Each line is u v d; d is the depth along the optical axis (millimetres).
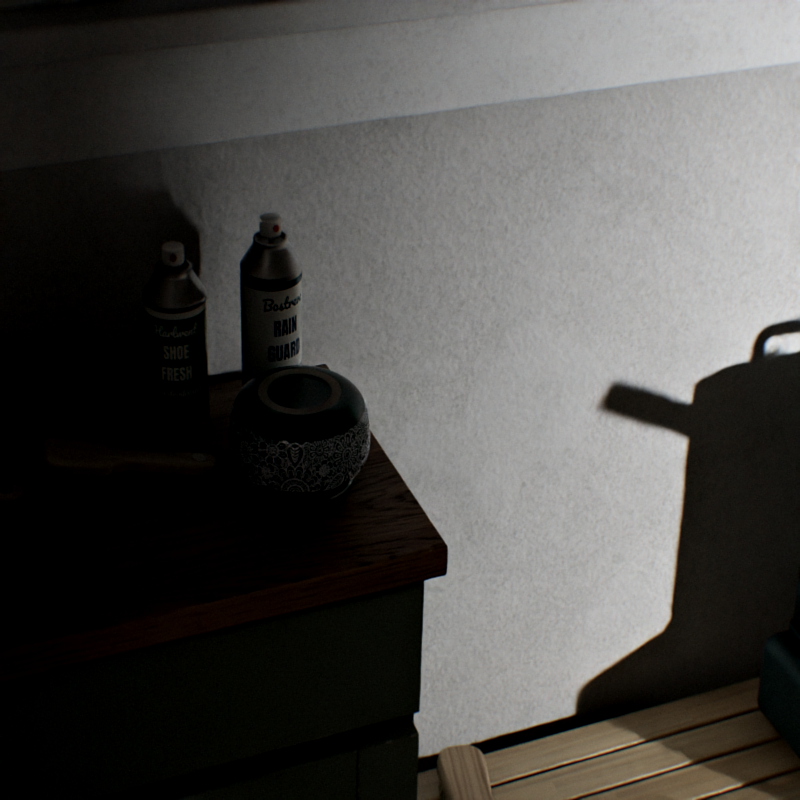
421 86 1516
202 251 1517
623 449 1802
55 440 1390
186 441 1471
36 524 1279
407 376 1657
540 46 1547
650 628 1923
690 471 1851
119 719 1312
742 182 1722
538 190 1630
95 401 1535
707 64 1626
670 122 1658
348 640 1369
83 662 1278
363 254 1583
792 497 1928
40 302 1476
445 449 1710
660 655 1947
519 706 1892
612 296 1715
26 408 1512
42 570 1312
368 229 1575
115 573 1311
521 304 1676
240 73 1444
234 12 1392
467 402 1698
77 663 1261
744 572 1946
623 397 1773
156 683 1312
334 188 1544
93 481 1396
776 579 1971
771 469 1898
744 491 1895
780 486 1914
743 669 2010
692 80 1649
